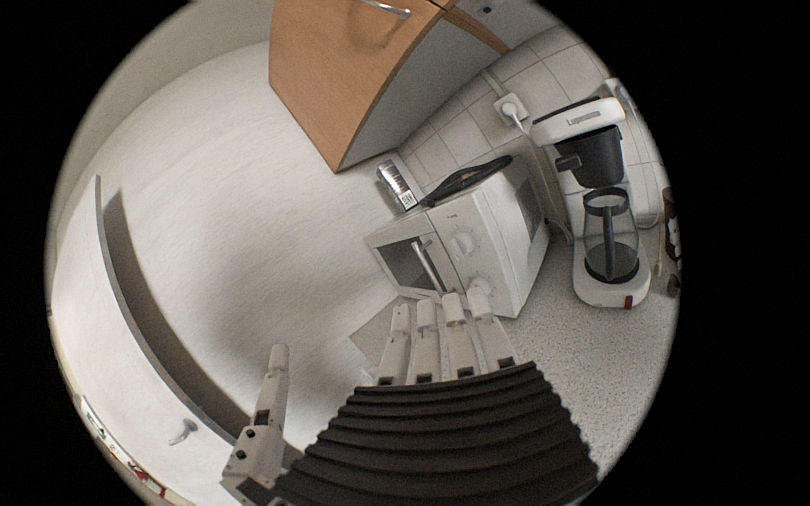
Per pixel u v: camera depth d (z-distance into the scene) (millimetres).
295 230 600
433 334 109
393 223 495
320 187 627
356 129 390
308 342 611
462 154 506
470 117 392
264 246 565
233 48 394
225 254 518
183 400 290
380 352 473
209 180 485
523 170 310
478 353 287
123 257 337
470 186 277
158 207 407
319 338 624
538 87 169
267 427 57
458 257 282
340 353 649
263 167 555
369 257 690
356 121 369
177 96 349
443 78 273
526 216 293
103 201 243
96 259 167
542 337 212
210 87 420
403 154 712
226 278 519
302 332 605
